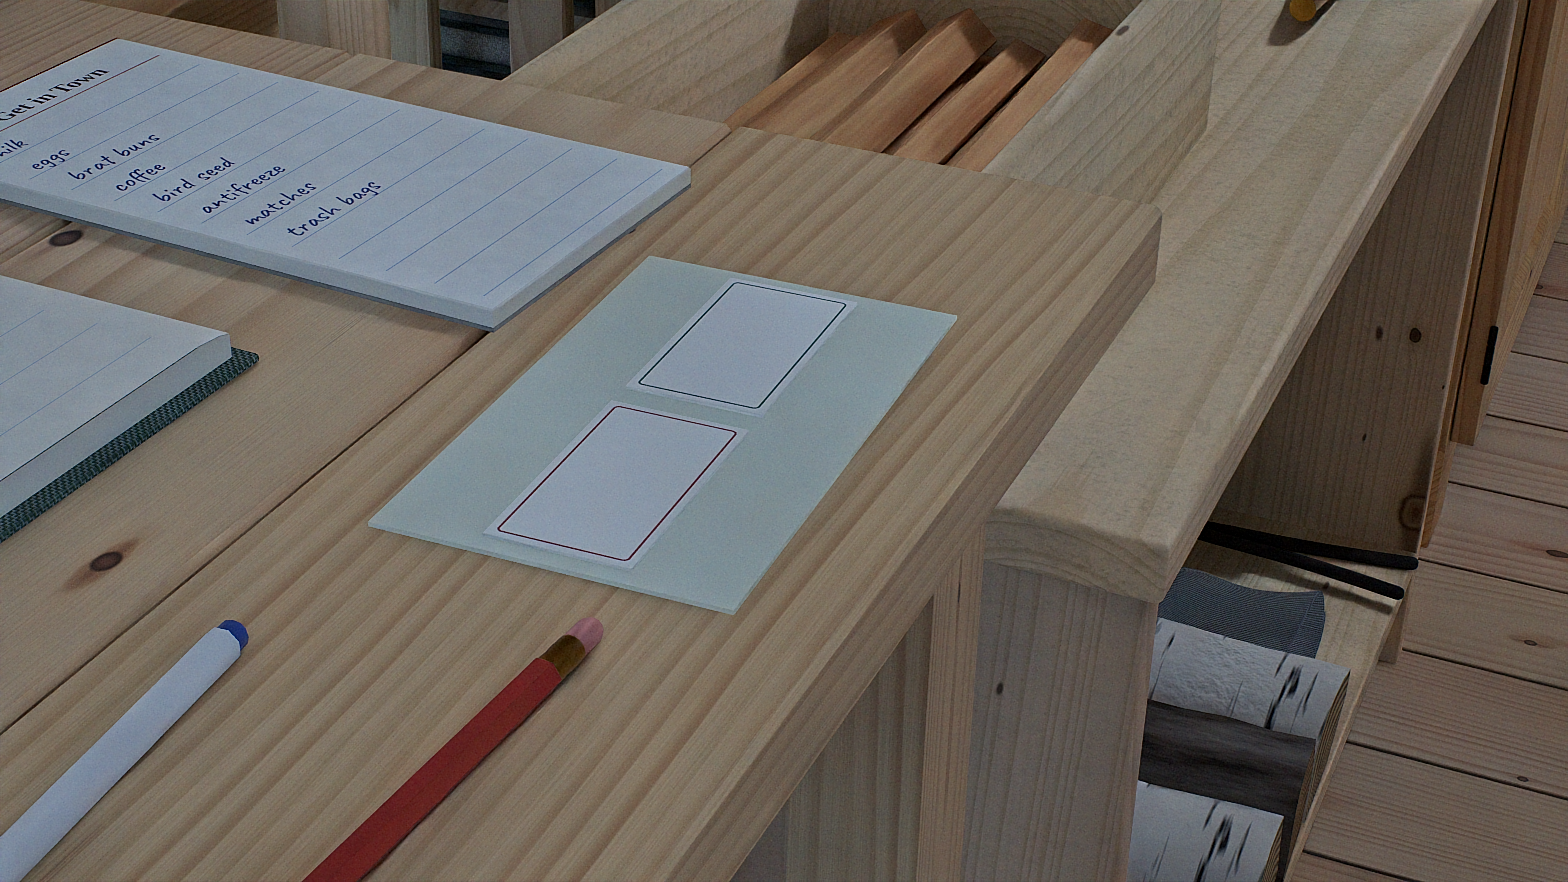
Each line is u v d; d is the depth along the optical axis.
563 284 0.643
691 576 0.519
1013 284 0.649
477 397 0.588
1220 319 0.966
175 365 0.578
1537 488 2.057
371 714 0.476
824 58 1.133
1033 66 1.105
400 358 0.605
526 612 0.508
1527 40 1.759
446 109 0.747
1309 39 1.246
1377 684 1.803
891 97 1.048
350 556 0.525
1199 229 1.041
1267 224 1.046
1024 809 0.921
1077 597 0.866
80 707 0.476
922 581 0.550
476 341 0.618
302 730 0.471
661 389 0.590
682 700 0.482
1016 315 0.633
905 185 0.704
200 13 1.087
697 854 0.451
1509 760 1.725
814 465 0.561
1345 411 1.746
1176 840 1.386
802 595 0.516
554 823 0.448
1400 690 1.797
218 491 0.548
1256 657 1.536
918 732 0.716
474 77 0.771
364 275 0.630
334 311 0.626
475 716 0.465
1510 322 1.993
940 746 0.735
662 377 0.595
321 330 0.617
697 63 1.049
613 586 0.517
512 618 0.506
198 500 0.544
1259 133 1.135
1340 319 1.715
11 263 0.647
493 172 0.690
